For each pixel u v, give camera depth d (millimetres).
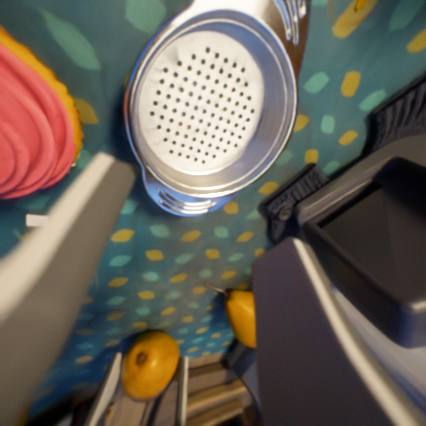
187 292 245
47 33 104
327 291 55
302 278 59
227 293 251
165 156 147
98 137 132
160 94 129
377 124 182
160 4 108
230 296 245
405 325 153
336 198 195
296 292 59
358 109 175
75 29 105
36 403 270
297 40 106
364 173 186
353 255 163
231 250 227
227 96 139
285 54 108
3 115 75
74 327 223
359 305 192
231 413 478
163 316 258
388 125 182
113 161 50
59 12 102
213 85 133
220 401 470
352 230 174
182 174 153
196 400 385
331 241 177
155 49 92
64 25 104
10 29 103
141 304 233
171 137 142
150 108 129
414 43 160
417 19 153
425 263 145
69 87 114
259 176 146
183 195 136
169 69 120
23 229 150
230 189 146
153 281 218
